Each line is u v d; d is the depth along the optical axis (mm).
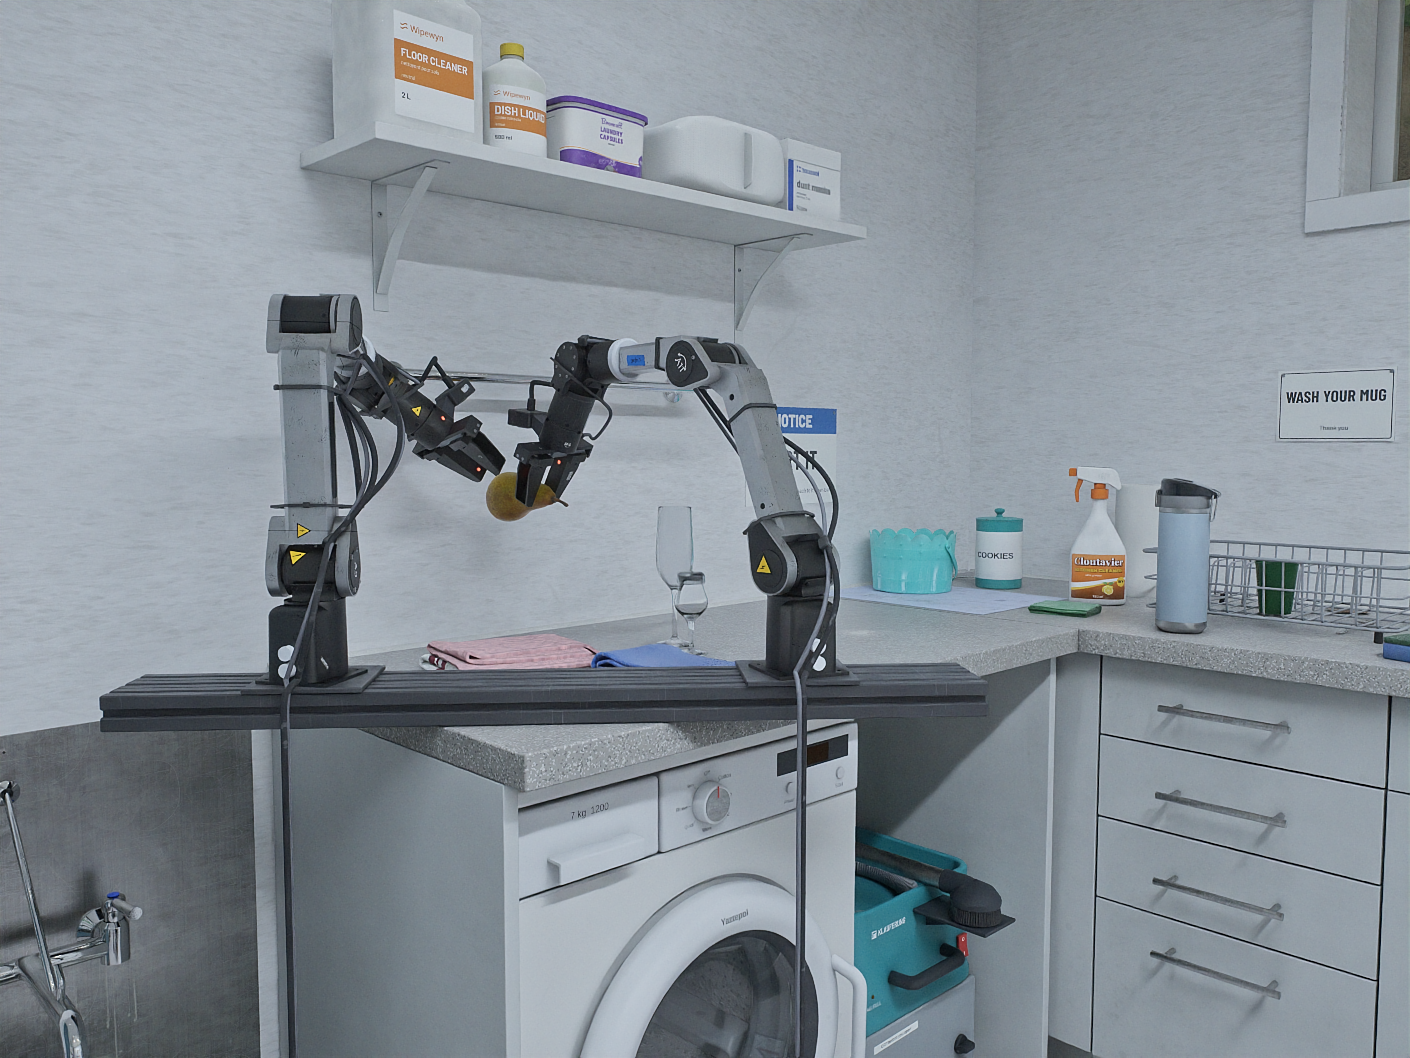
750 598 2261
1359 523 2169
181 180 1474
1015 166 2660
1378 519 2145
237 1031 1581
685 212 1876
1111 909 1947
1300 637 1833
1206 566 1860
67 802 1416
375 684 1278
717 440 2178
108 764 1447
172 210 1468
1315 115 2179
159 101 1451
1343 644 1769
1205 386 2367
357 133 1457
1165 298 2418
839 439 2434
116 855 1459
